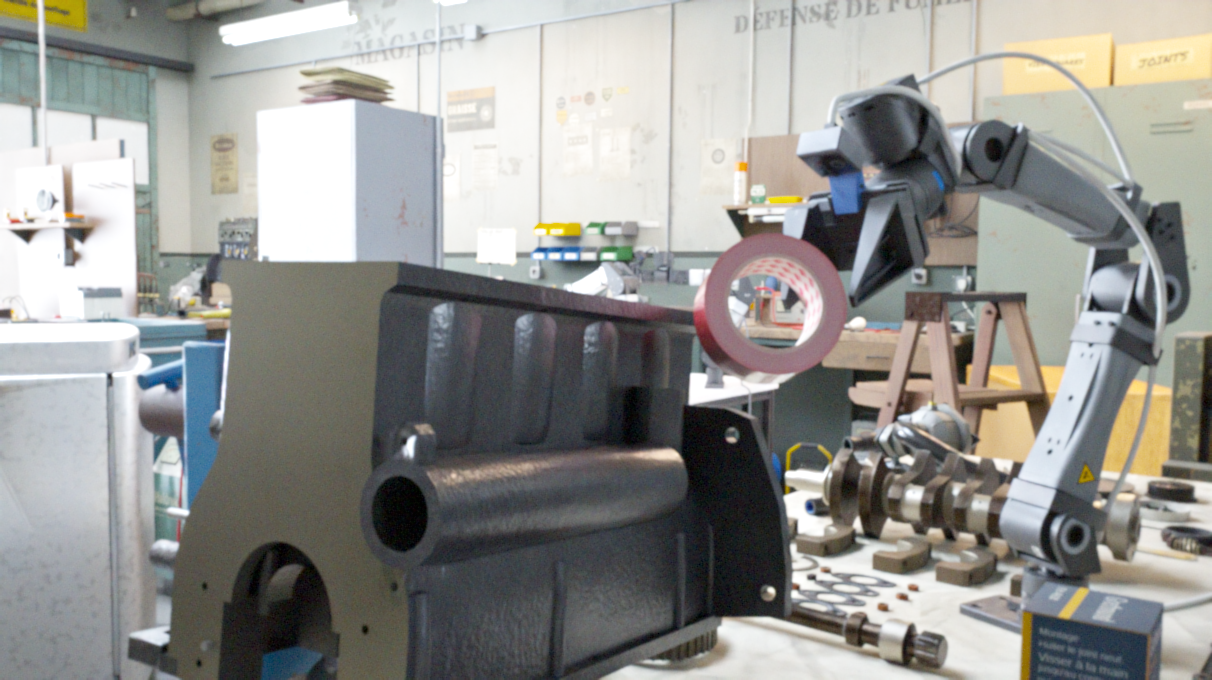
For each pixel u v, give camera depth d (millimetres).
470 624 609
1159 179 3857
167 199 7873
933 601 1162
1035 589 1043
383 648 572
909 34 4796
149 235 7672
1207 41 3800
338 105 3911
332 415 603
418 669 567
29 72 6891
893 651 963
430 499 559
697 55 5433
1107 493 1711
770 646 1016
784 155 5141
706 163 5436
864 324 4666
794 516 1563
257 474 635
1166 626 1087
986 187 973
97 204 4510
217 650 647
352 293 599
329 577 597
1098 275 1077
